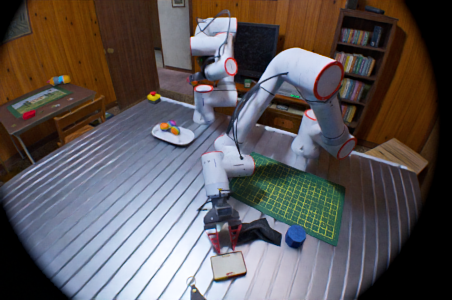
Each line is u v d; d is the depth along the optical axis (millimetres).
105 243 621
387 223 659
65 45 2272
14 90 1885
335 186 813
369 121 2163
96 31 2579
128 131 1167
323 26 1964
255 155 986
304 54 565
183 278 537
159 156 984
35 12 1834
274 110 2232
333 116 651
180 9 3906
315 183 832
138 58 3116
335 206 730
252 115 712
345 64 1835
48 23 2011
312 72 516
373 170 885
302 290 499
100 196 775
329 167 914
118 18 2589
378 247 576
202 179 861
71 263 544
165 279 533
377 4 1613
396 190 773
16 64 1831
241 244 625
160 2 4045
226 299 491
